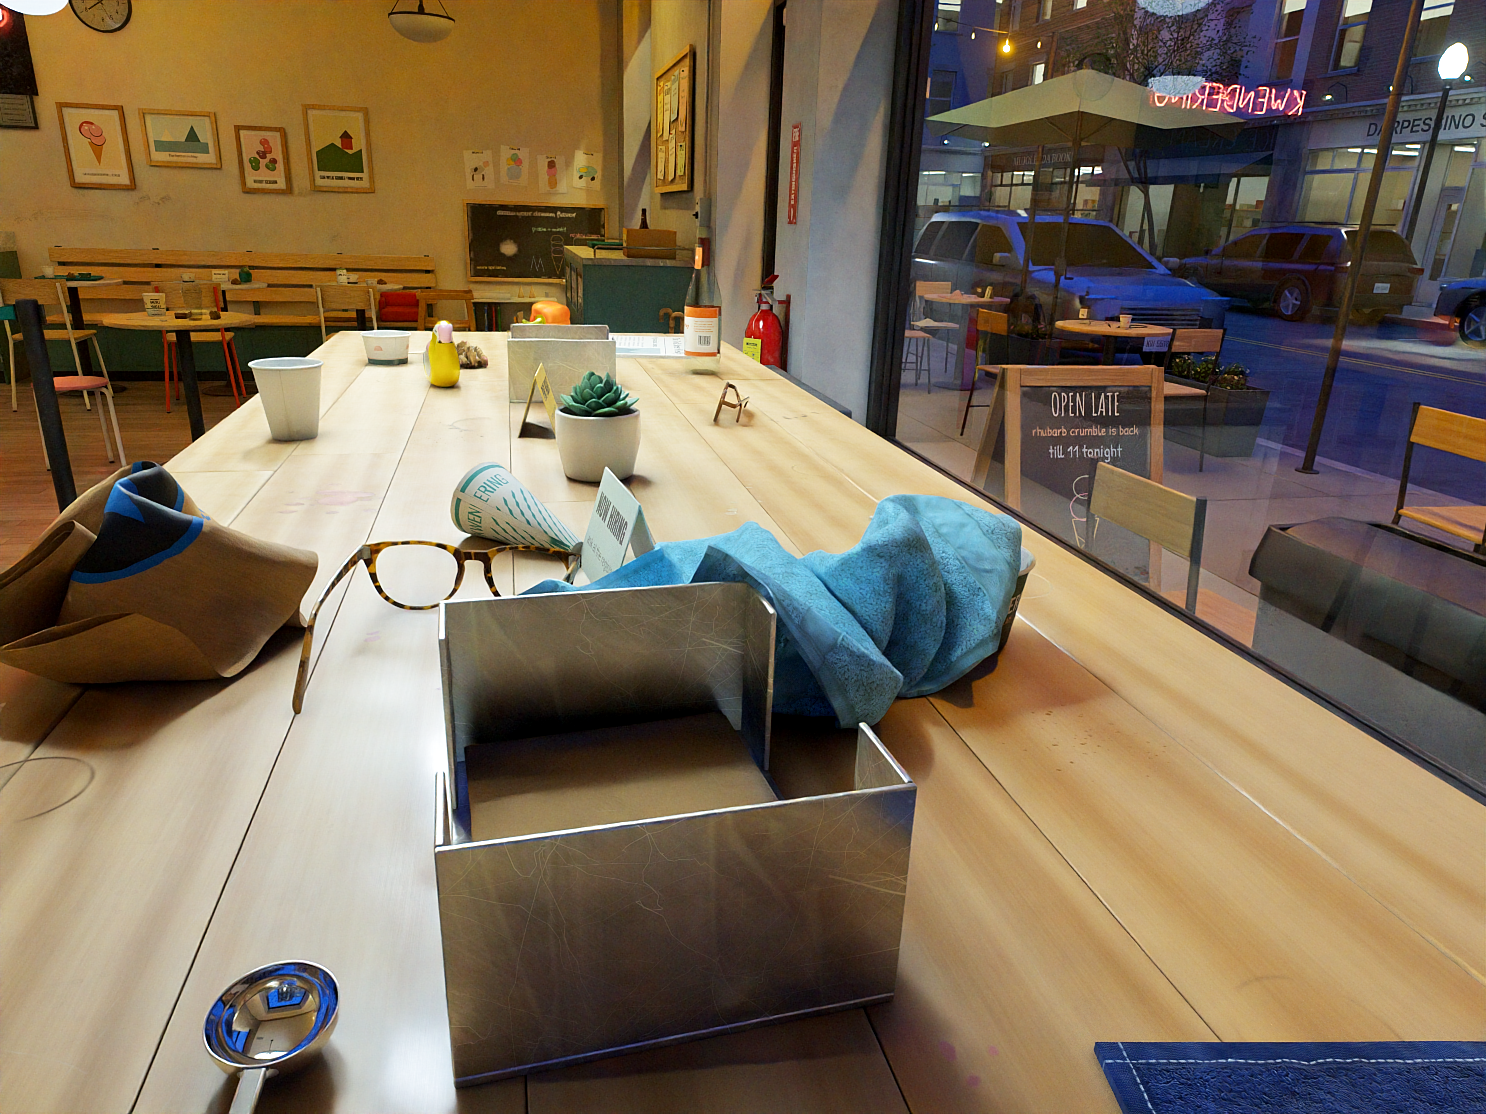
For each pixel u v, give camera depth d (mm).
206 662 511
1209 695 553
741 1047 307
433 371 1371
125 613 473
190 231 7252
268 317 7392
